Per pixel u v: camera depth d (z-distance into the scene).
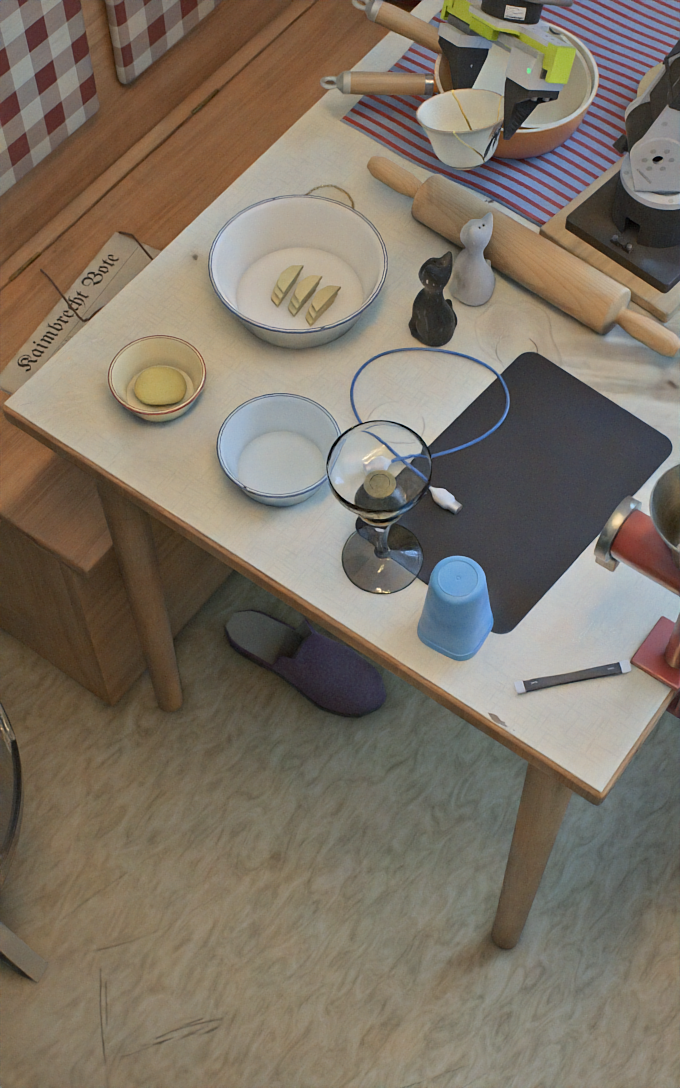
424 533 1.535
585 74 1.794
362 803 2.193
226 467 1.526
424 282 1.587
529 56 1.387
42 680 2.293
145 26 2.107
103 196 2.224
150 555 1.890
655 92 1.582
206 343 1.662
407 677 1.470
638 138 1.586
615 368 1.645
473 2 1.467
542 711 1.437
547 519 1.544
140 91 2.216
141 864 2.146
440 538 1.532
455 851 2.156
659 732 2.251
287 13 2.420
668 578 1.329
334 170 1.795
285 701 2.276
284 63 2.362
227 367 1.645
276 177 1.789
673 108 1.537
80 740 2.243
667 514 1.294
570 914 2.110
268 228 1.704
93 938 2.092
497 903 2.118
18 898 2.120
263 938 2.092
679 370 1.644
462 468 1.576
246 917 2.107
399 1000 2.049
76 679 2.282
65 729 2.252
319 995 2.052
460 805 2.192
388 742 2.242
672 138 1.576
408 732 2.250
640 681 1.453
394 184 1.741
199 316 1.681
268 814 2.184
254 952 2.082
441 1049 2.016
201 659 2.311
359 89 1.778
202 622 2.344
